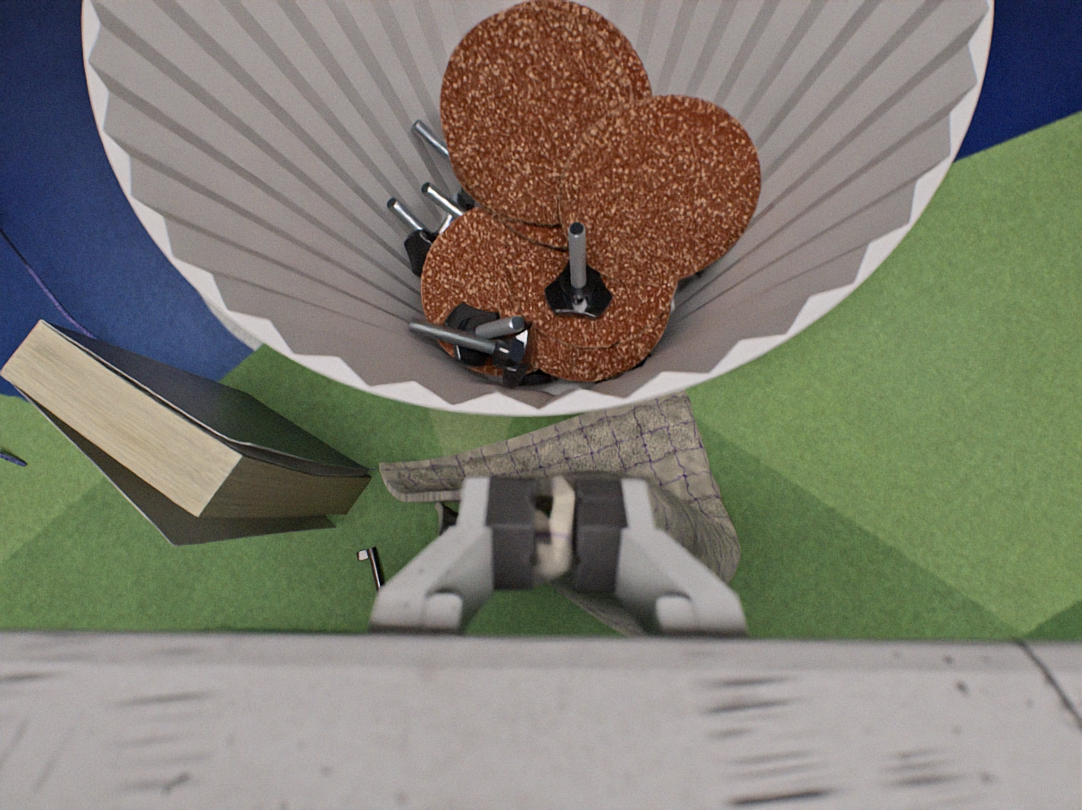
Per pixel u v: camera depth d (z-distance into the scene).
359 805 0.071
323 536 0.439
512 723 0.079
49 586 0.442
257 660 0.086
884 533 0.424
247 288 0.204
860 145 0.239
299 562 0.437
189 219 0.216
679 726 0.079
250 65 0.273
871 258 0.181
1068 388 0.432
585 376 0.368
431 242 0.396
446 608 0.103
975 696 0.084
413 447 0.444
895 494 0.427
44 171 0.484
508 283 0.365
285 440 0.363
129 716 0.079
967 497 0.425
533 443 0.437
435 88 0.380
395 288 0.392
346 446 0.446
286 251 0.270
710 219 0.330
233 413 0.344
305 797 0.072
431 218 0.448
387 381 0.202
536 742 0.077
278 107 0.293
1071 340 0.436
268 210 0.273
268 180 0.283
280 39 0.286
